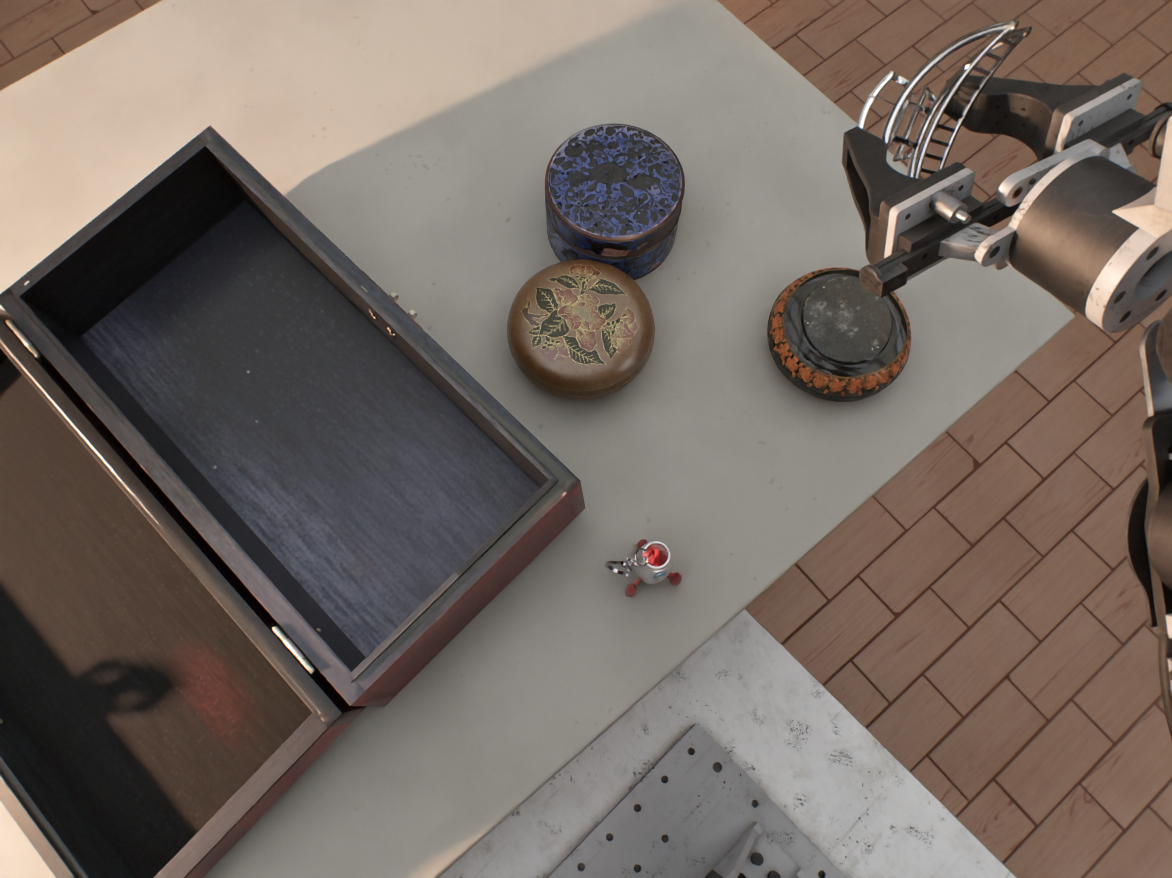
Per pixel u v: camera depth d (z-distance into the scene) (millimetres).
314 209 694
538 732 563
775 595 1356
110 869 518
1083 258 359
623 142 646
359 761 556
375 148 714
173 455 577
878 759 829
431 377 599
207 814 527
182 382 628
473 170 707
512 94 733
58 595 568
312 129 720
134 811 534
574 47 750
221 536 528
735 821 801
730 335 659
